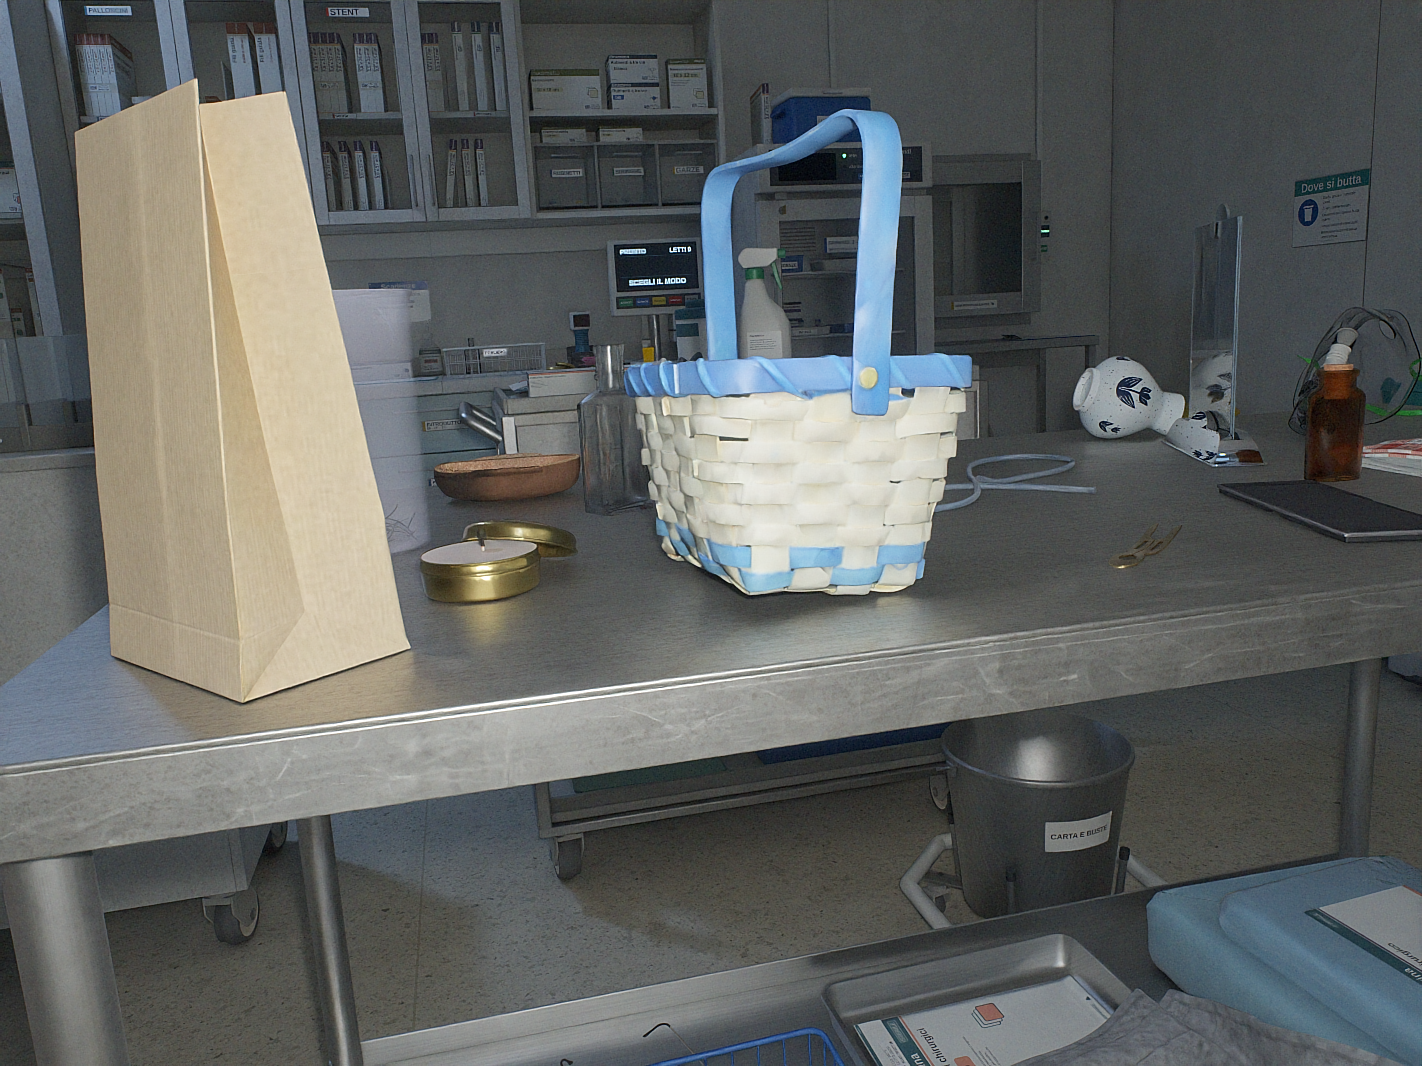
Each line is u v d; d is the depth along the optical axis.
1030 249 4.252
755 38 4.030
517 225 3.808
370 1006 1.680
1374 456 0.853
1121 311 4.489
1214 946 1.080
